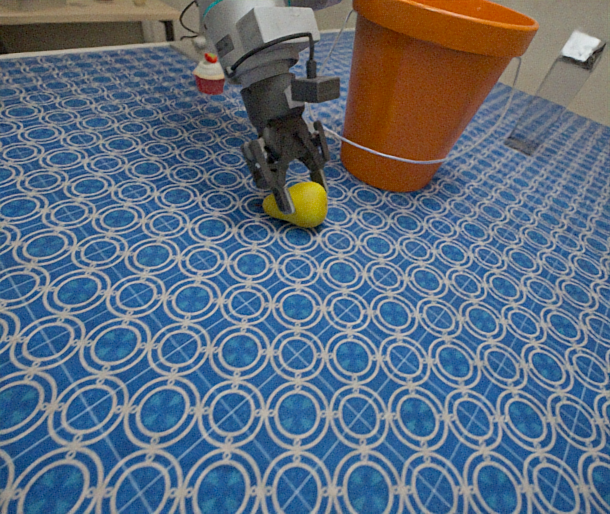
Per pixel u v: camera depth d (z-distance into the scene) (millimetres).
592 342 442
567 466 326
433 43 406
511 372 389
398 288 449
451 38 399
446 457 313
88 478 258
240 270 423
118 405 295
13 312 336
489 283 486
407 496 286
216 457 281
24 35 1489
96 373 310
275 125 427
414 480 295
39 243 399
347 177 617
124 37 1762
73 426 279
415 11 394
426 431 326
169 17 1435
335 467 291
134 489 258
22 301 346
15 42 1482
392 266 476
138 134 595
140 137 590
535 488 308
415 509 280
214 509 258
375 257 483
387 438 315
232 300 391
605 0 1278
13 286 356
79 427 279
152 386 311
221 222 477
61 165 502
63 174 489
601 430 358
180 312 368
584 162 861
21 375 299
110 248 412
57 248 398
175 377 320
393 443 313
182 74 805
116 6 1355
